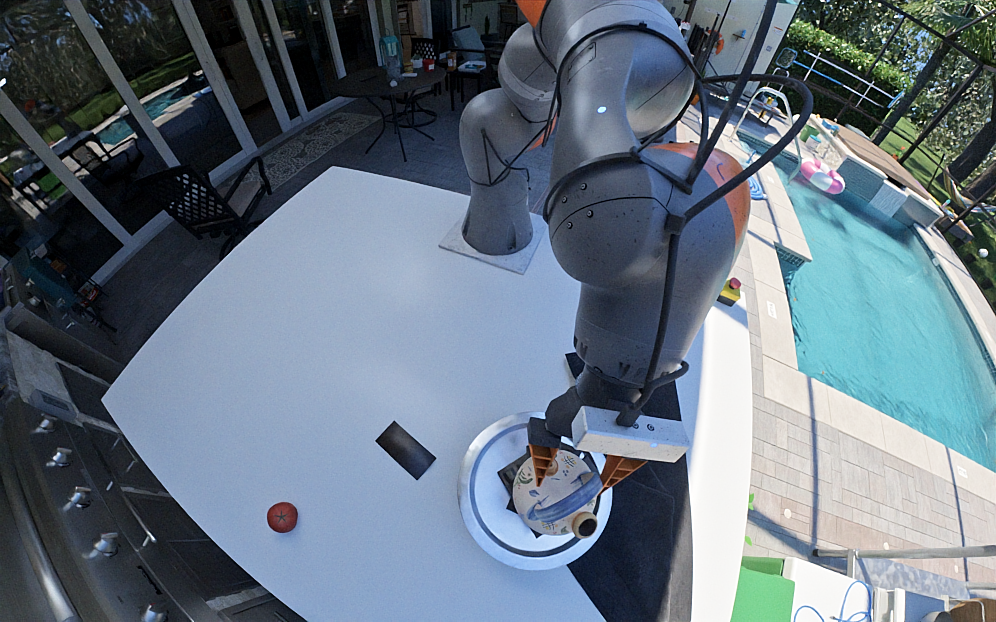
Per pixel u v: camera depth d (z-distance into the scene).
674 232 0.155
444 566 0.511
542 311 0.837
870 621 0.549
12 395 0.453
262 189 1.936
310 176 2.604
